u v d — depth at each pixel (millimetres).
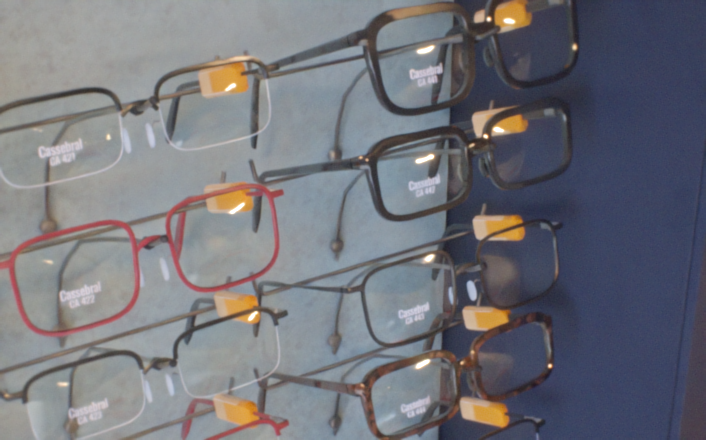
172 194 745
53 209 706
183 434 797
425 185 660
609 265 748
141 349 772
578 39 685
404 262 687
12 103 535
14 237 700
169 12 702
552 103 702
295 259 812
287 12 744
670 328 718
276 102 762
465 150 672
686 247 693
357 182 817
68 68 682
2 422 737
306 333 838
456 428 925
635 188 715
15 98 671
